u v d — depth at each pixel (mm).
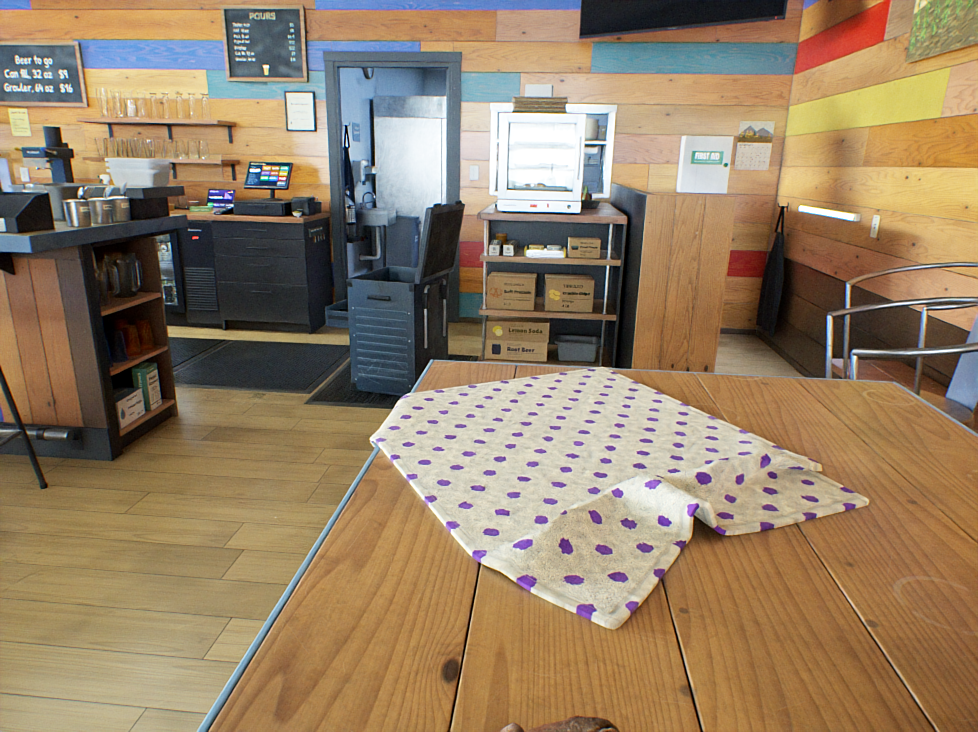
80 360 2919
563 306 4189
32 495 2729
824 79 4423
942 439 772
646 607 467
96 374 2932
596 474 657
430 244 3633
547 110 3878
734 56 5006
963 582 502
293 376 4258
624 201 4358
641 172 5315
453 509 584
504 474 653
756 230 5357
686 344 3478
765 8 3904
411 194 7412
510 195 3970
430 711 374
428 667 407
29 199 2647
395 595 474
